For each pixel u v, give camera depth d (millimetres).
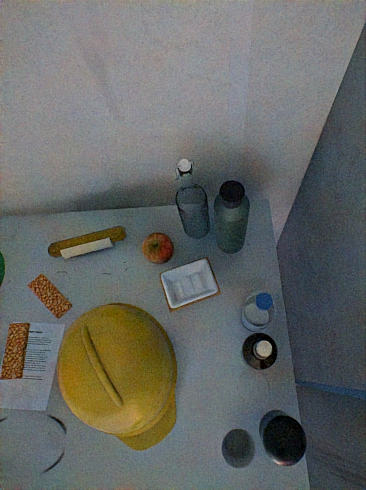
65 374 574
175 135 657
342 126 552
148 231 842
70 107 568
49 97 544
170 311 720
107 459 637
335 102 575
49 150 670
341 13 446
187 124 630
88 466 632
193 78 531
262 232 838
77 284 785
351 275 556
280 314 753
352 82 501
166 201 906
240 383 693
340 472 1222
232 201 591
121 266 803
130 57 487
